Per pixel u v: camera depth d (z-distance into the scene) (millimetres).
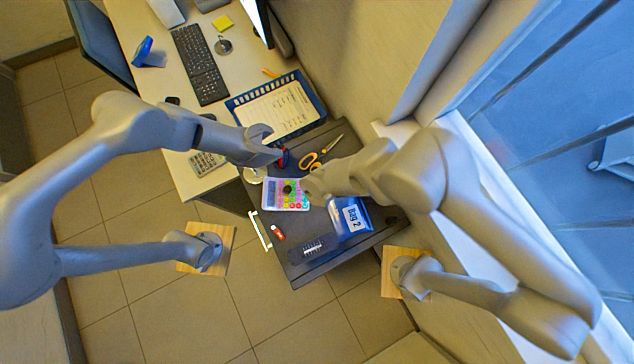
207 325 1434
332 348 1414
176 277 1501
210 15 1111
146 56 949
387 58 484
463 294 383
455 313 785
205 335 1420
